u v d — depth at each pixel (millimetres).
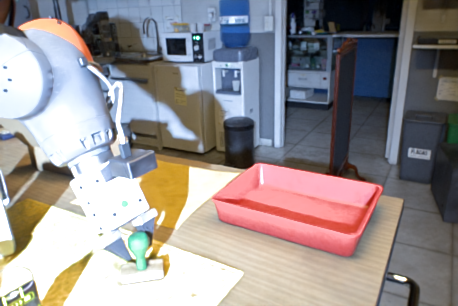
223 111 3427
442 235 2189
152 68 3468
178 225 698
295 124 4379
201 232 676
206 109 3433
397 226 672
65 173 943
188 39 3307
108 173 494
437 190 2543
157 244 639
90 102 505
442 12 2681
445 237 2169
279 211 730
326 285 536
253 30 3415
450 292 1757
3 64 435
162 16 3834
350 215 706
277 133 3624
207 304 503
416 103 2955
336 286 533
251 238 653
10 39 439
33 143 939
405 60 2884
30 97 448
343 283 538
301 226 608
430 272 1893
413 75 2901
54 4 3213
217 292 524
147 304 507
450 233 2205
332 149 2273
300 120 4526
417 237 2179
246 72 3261
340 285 535
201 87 3327
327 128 4190
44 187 880
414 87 2925
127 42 4170
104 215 505
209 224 700
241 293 527
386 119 4430
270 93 3536
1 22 562
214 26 3593
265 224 648
